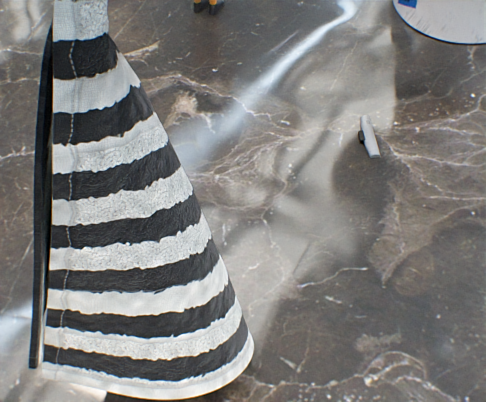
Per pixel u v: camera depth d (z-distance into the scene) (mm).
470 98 872
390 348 704
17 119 878
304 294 738
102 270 507
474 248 761
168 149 494
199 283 549
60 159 445
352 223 782
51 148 486
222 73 908
